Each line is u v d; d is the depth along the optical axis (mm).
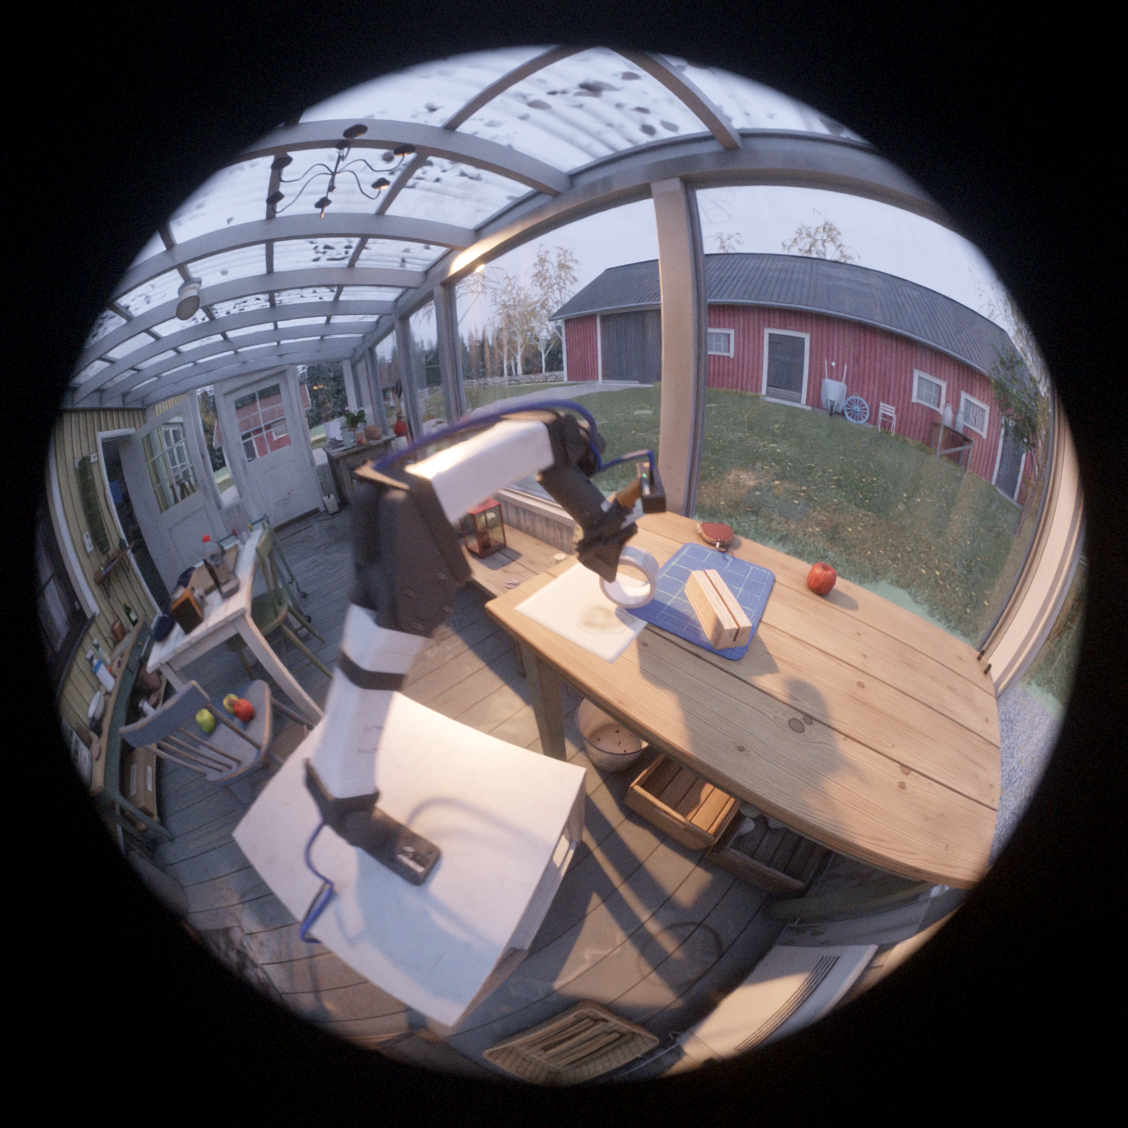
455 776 373
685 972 295
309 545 2571
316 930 117
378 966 104
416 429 2087
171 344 520
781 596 531
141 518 1241
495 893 234
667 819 679
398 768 374
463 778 371
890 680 318
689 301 554
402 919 181
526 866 267
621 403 7081
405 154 201
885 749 232
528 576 1175
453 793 350
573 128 254
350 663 232
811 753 272
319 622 1628
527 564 1244
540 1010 215
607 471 3530
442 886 234
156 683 767
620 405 6922
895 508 2394
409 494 209
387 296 1562
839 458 3582
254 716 600
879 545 1959
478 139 267
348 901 180
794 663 397
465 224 828
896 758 212
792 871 466
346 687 230
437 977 114
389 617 234
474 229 856
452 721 452
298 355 2277
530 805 340
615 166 406
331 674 1228
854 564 1825
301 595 1815
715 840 557
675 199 384
